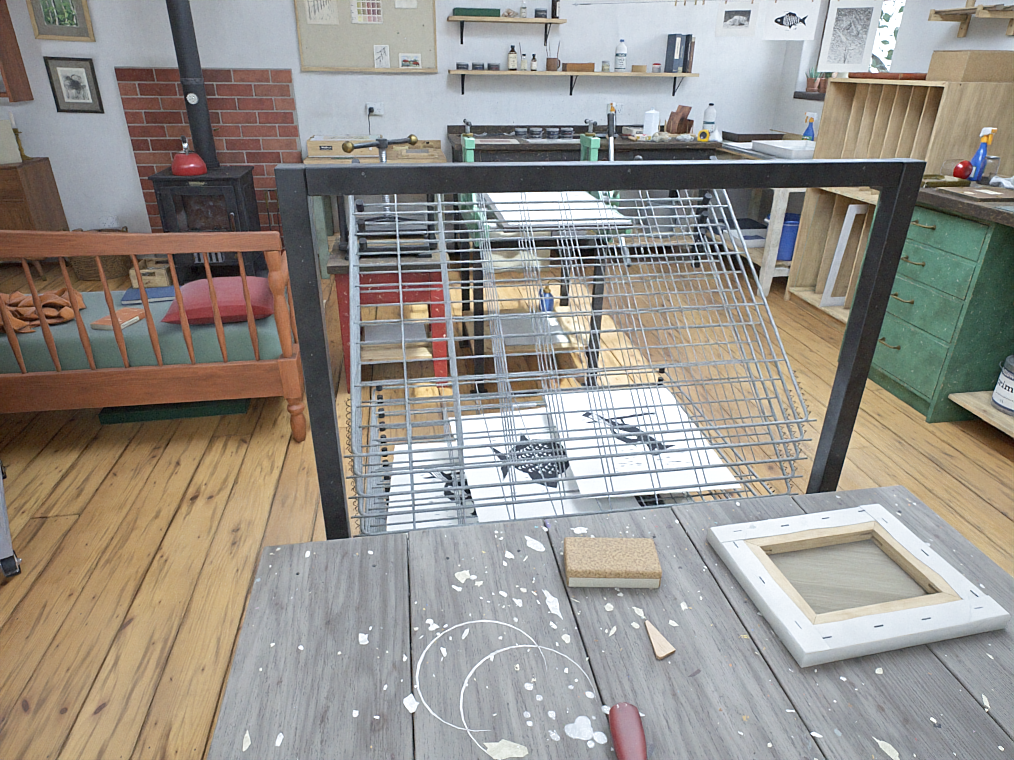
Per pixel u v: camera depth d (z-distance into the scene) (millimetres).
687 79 4839
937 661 669
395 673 648
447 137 4708
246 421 2682
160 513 2134
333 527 871
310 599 735
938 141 2940
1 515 1889
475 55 4534
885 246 827
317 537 2037
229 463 2403
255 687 631
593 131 4851
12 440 2526
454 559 797
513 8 4448
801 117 4725
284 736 586
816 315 3896
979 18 3246
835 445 956
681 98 4891
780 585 737
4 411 2290
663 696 628
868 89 3550
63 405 2316
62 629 1696
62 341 2331
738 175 757
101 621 1722
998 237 2404
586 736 589
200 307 2406
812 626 682
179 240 2152
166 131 4371
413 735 611
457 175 705
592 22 4567
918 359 2772
